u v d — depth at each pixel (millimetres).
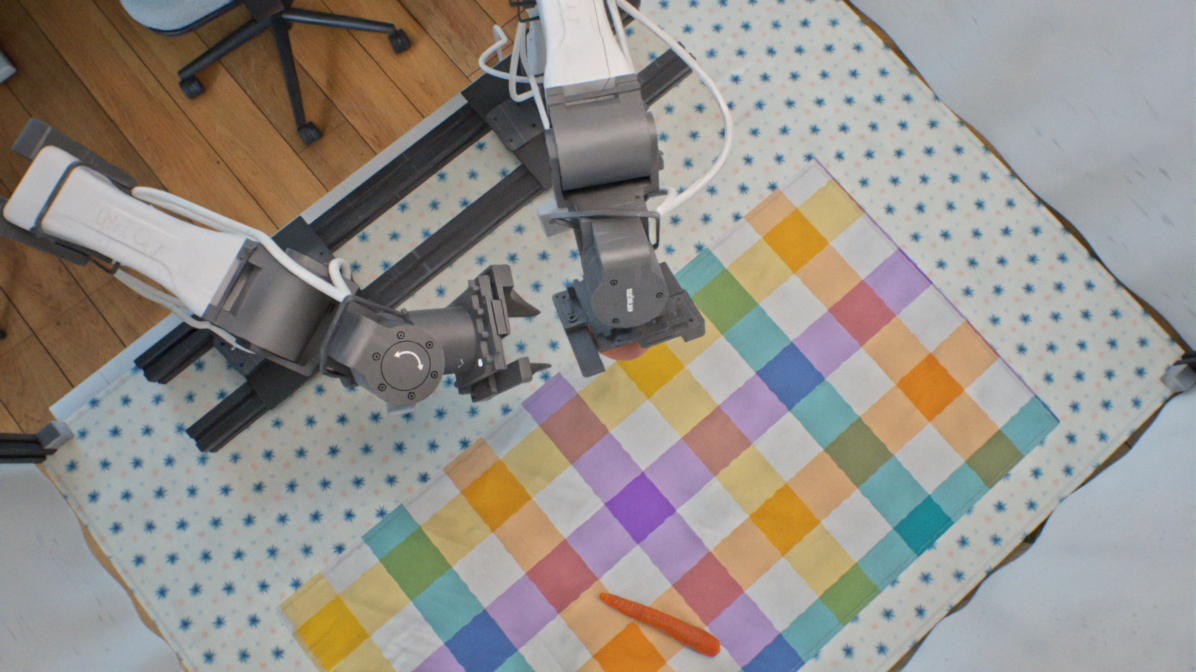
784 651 955
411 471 990
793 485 990
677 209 1054
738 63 1093
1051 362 1022
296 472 988
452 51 1884
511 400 1007
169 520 976
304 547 972
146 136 1838
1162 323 1783
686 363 1016
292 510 980
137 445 992
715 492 987
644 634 957
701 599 965
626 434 999
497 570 968
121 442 992
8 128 1839
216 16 1417
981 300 1036
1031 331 1029
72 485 982
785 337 1024
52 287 1773
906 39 1076
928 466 996
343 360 475
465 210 1009
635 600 964
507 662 950
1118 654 699
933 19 1008
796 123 1078
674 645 955
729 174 1063
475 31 1894
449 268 1036
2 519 855
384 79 1870
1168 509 813
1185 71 771
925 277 1040
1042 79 926
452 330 580
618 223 509
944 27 1000
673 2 1108
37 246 560
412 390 499
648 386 1011
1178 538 765
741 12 1106
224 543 972
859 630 961
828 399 1009
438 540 974
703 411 1006
